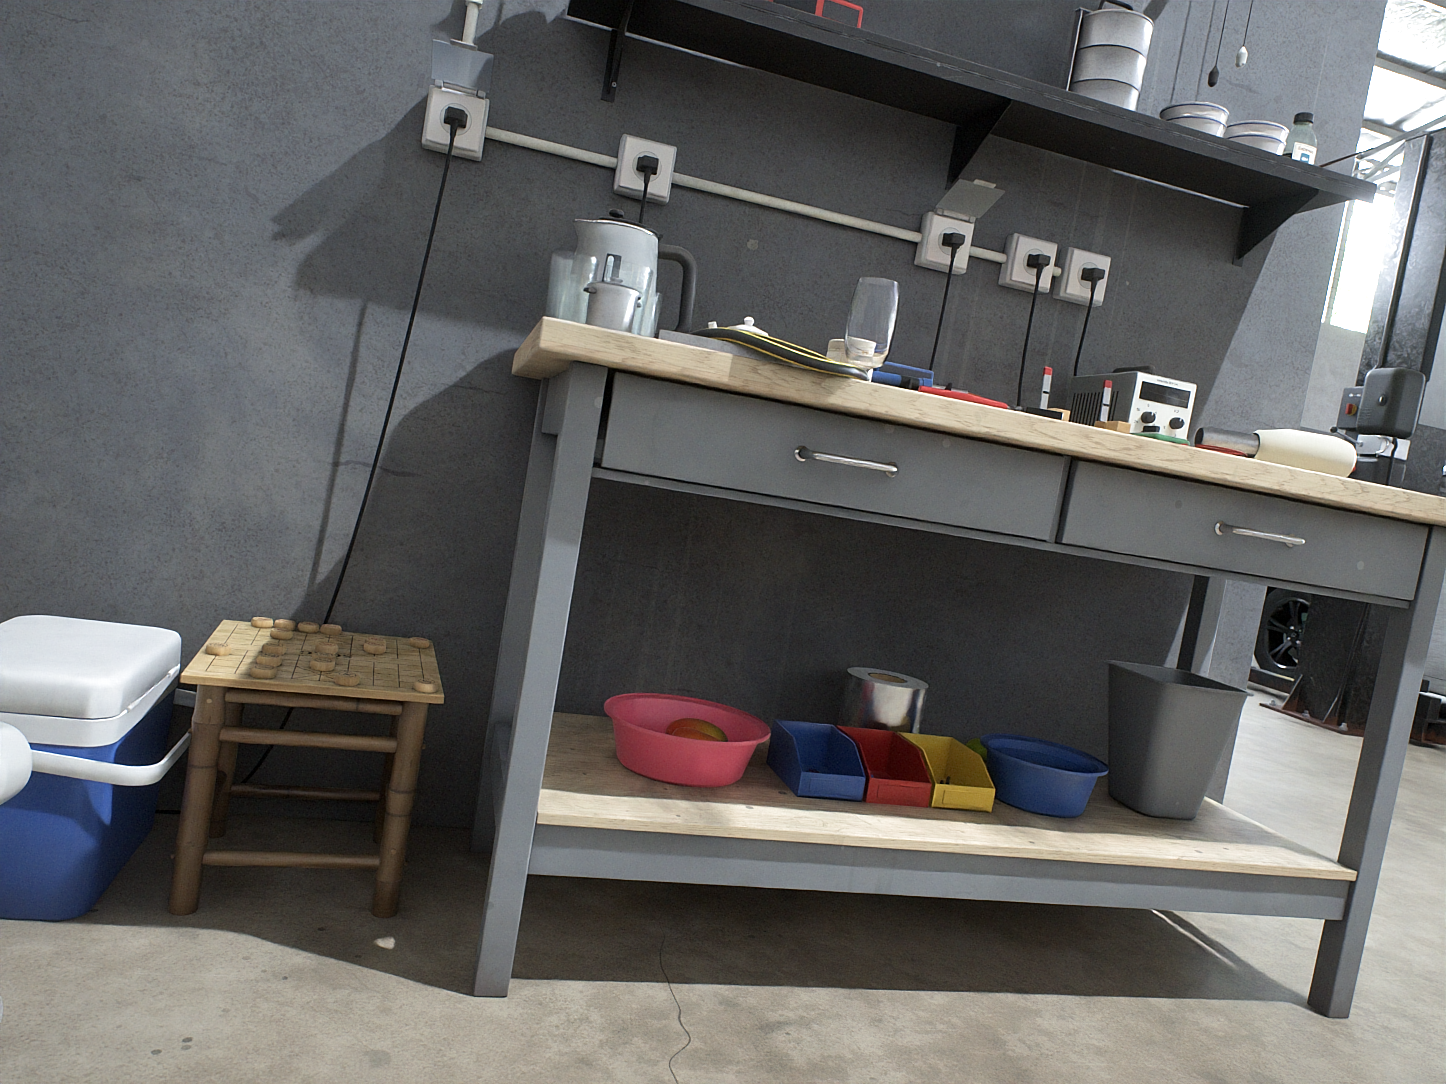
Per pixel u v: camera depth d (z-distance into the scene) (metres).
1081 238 1.988
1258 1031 1.548
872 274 1.889
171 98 1.574
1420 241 4.660
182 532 1.643
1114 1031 1.472
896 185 1.882
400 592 1.738
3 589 1.588
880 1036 1.350
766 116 1.808
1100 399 1.871
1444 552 1.592
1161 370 2.064
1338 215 2.131
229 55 1.588
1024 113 1.788
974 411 1.302
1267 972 1.777
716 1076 1.199
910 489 1.352
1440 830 3.055
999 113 1.761
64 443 1.587
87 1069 1.030
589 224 1.584
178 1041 1.098
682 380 1.260
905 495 1.351
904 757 1.663
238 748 1.699
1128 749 1.769
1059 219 1.972
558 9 1.702
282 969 1.269
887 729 1.745
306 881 1.512
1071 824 1.613
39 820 1.270
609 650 1.840
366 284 1.672
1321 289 2.140
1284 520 1.508
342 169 1.645
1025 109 1.770
